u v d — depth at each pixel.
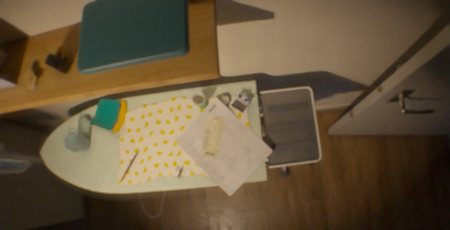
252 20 0.712
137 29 0.470
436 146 1.868
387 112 1.165
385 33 0.869
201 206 1.796
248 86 1.042
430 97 0.913
